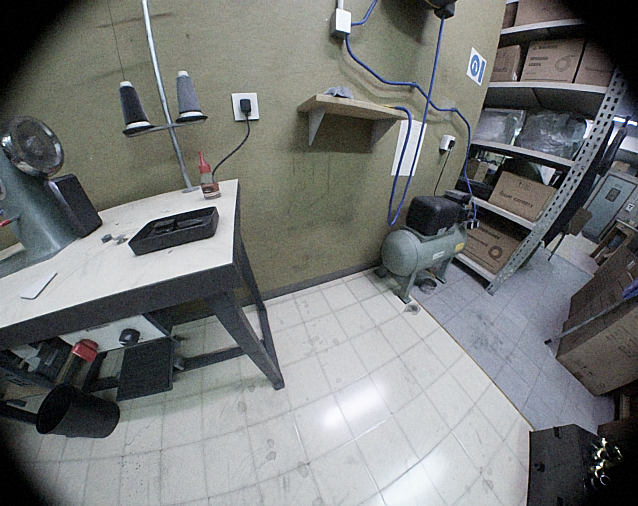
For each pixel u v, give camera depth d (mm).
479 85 629
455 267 1333
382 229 1081
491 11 342
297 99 479
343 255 1083
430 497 327
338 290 1129
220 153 497
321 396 636
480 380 619
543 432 337
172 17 206
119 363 635
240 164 547
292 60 393
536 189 688
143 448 395
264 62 373
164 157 425
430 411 556
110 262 162
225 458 435
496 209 910
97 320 124
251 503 336
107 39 166
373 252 1196
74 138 256
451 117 722
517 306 950
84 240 220
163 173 451
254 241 768
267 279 947
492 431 443
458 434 468
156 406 529
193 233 188
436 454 431
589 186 548
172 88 323
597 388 365
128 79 253
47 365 370
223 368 708
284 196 694
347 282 1190
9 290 101
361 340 843
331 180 731
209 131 441
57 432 218
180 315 838
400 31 395
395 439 494
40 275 134
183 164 398
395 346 808
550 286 1094
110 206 416
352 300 1060
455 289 1120
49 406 259
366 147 687
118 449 361
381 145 705
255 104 439
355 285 1167
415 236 837
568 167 590
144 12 144
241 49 328
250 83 399
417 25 385
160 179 457
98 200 385
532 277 1208
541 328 777
